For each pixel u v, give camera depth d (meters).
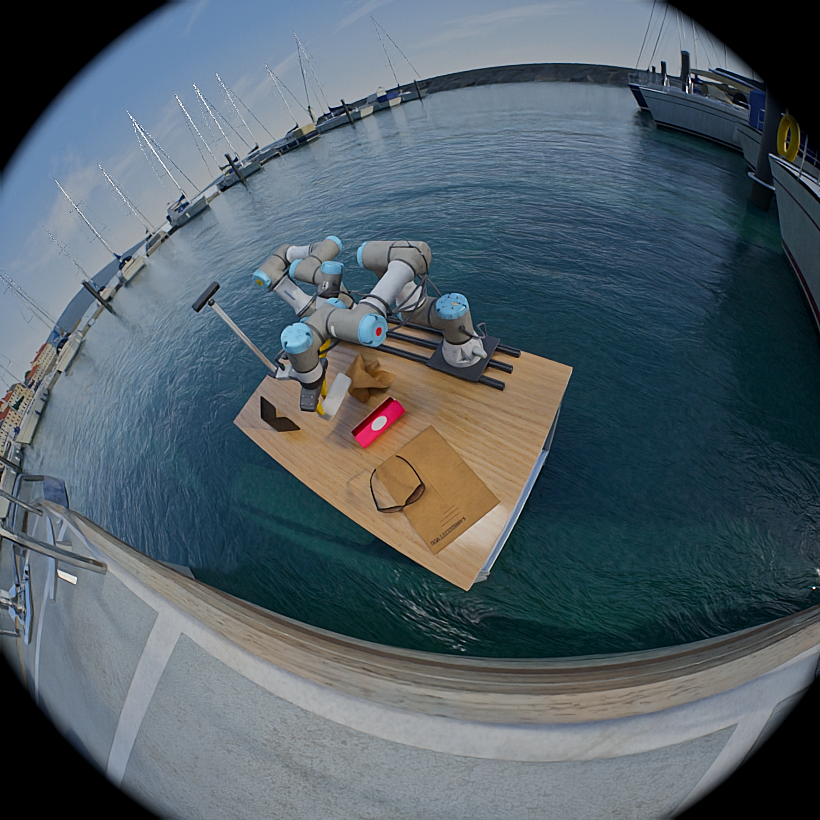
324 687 0.207
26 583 0.374
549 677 0.188
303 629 0.285
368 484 0.850
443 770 0.143
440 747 0.159
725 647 0.134
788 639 0.077
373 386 0.961
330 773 0.150
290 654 0.210
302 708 0.195
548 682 0.177
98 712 0.168
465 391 0.913
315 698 0.201
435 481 0.796
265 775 0.146
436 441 0.854
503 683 0.184
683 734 0.093
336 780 0.145
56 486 0.958
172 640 0.252
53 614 0.307
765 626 0.130
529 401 0.836
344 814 0.117
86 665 0.228
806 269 1.014
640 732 0.115
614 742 0.119
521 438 0.790
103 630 0.269
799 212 0.801
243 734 0.178
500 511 0.713
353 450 0.920
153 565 0.316
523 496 1.234
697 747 0.075
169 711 0.191
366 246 0.650
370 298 0.568
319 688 0.207
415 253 0.589
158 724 0.176
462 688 0.175
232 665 0.228
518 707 0.152
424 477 0.810
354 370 0.980
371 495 0.830
